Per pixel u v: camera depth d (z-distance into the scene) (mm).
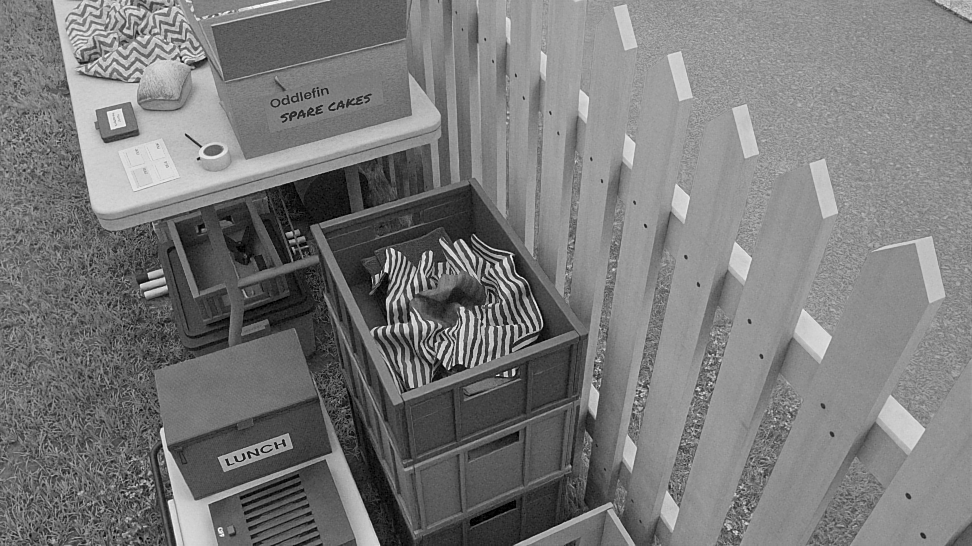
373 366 1216
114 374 1964
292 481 1365
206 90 1527
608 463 1463
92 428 1856
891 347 733
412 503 1290
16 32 3157
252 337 1820
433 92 1787
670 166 984
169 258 1974
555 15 1124
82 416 1860
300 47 1270
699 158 915
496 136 1473
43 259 2256
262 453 1368
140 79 1548
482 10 1354
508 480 1377
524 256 1292
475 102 1552
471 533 1447
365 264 1399
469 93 1533
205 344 1782
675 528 1283
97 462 1793
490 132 1495
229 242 1949
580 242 1280
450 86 1649
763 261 866
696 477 1163
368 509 1703
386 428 1250
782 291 852
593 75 1078
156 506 1711
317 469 1381
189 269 1803
